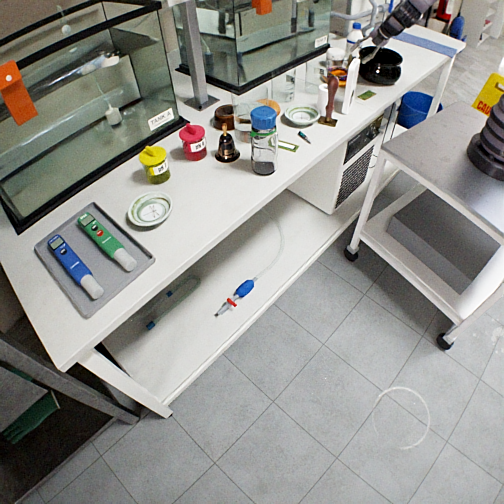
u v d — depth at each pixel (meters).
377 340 1.267
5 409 0.550
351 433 1.070
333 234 1.385
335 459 1.023
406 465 0.984
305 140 0.808
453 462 0.965
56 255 0.607
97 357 0.614
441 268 1.134
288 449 1.055
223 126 0.715
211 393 1.184
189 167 0.767
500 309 1.295
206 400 1.169
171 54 1.052
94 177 0.761
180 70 1.083
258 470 1.018
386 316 1.325
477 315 0.981
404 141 1.003
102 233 0.623
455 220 1.196
